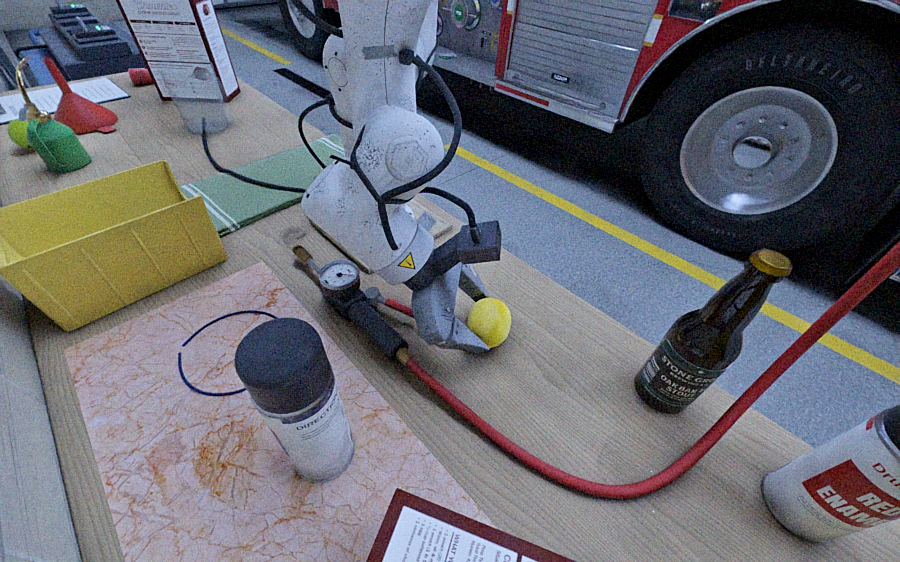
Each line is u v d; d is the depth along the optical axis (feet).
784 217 6.042
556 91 7.614
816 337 1.280
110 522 1.228
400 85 1.363
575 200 8.136
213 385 1.577
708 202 6.820
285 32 17.320
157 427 1.446
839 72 4.911
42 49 5.906
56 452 1.392
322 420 1.067
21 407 1.352
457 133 1.189
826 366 5.320
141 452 1.380
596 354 1.751
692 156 6.802
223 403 1.523
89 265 1.656
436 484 1.336
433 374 1.650
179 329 1.773
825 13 5.862
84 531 1.209
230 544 1.194
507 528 1.251
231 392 1.543
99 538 1.197
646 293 6.224
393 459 1.391
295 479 1.333
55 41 5.299
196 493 1.292
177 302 1.888
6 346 1.499
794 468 1.244
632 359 1.738
